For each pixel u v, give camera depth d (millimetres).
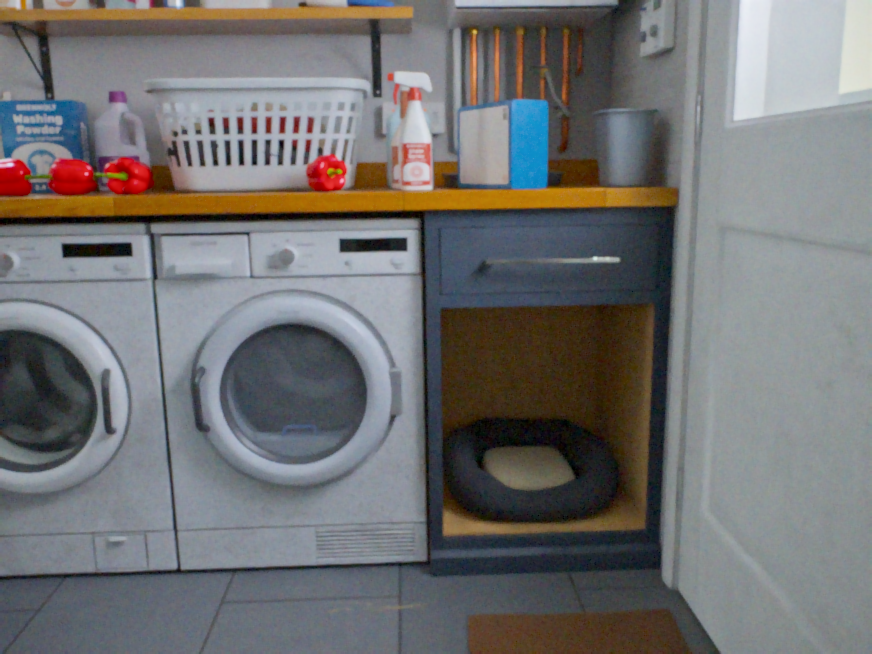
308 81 1734
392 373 1784
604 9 1951
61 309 1758
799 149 1196
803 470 1214
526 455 2176
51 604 1774
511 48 2226
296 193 1677
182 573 1903
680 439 1727
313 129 1858
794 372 1235
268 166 1803
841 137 1081
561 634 1619
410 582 1846
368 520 1886
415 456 1859
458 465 2018
